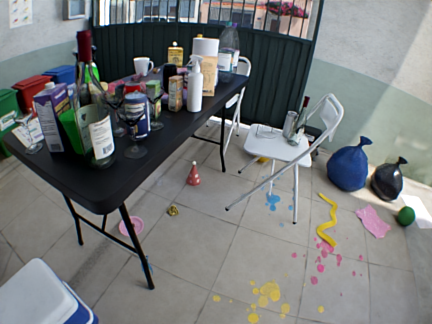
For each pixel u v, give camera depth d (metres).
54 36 1.849
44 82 1.623
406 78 1.415
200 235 1.175
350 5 1.312
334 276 0.985
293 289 0.931
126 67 2.425
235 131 2.237
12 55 1.426
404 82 1.444
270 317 0.808
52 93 0.389
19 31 1.372
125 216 0.621
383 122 1.738
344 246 1.155
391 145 1.808
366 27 1.359
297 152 1.143
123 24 2.076
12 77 1.536
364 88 1.665
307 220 1.328
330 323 0.760
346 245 1.161
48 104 0.393
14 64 1.498
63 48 2.057
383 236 1.203
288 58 1.747
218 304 0.855
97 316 0.705
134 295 0.834
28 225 0.992
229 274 0.992
